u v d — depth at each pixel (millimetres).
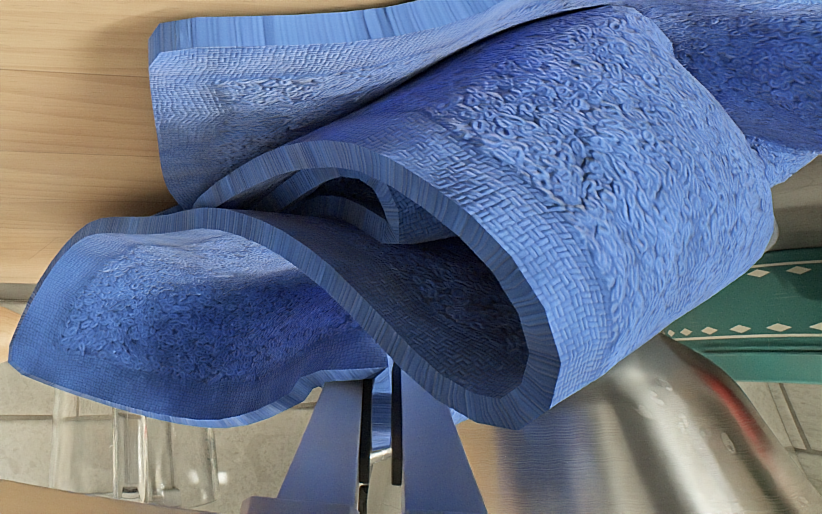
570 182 76
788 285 550
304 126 116
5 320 309
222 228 129
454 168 79
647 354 280
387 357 139
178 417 169
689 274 77
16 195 182
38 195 182
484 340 88
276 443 617
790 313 544
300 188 132
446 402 82
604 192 76
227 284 190
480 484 273
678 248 76
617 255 72
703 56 125
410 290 99
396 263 106
